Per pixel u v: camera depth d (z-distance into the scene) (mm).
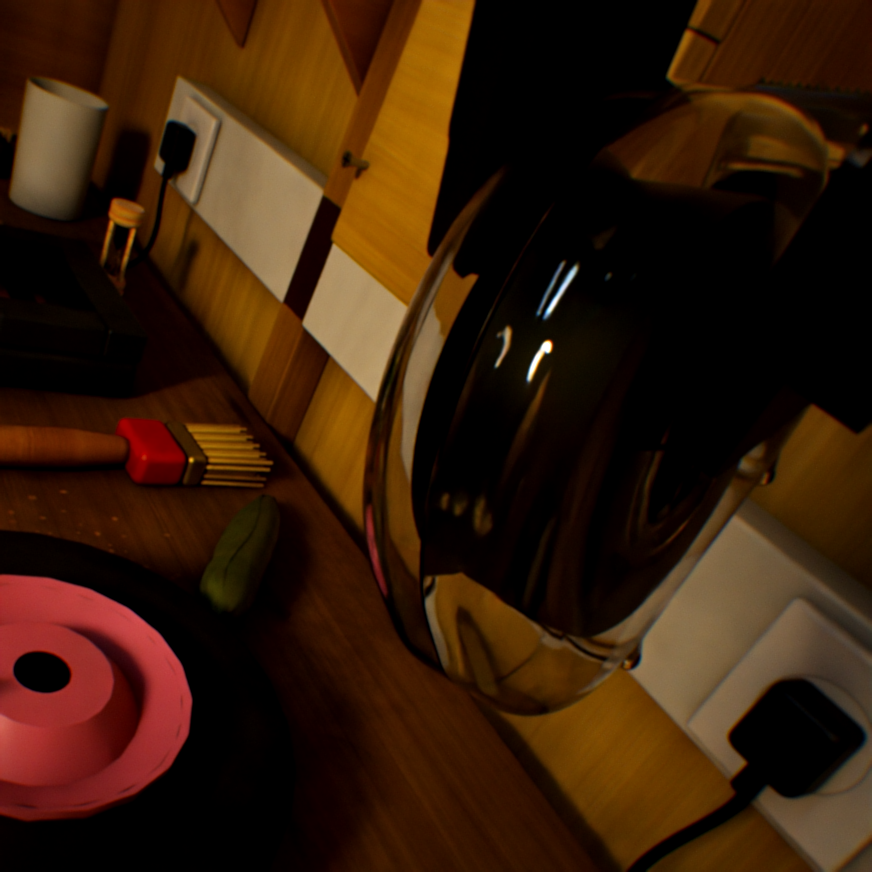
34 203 993
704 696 420
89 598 415
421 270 383
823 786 365
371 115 651
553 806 544
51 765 336
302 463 792
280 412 775
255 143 798
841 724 345
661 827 481
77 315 663
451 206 106
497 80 91
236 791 365
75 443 581
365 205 418
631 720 498
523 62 89
